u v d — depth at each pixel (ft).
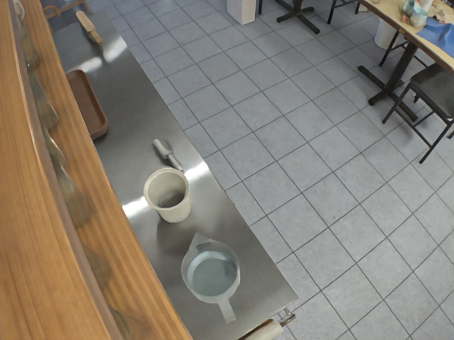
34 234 0.528
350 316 4.918
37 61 2.122
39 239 0.524
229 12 9.052
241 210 5.989
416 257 5.359
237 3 8.419
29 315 0.454
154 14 9.210
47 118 1.835
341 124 6.940
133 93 3.642
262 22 8.842
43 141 0.696
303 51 8.175
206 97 7.406
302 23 8.816
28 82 0.805
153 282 1.347
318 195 6.096
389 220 5.768
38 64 2.103
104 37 4.221
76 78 3.709
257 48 8.249
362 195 6.060
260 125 6.965
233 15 8.935
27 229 0.533
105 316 0.486
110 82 3.751
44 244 0.519
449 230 5.576
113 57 3.986
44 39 2.256
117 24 9.045
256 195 6.136
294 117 7.058
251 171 6.401
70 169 1.646
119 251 1.419
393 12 5.264
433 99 5.352
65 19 9.419
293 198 6.082
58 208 0.568
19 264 0.499
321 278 5.290
